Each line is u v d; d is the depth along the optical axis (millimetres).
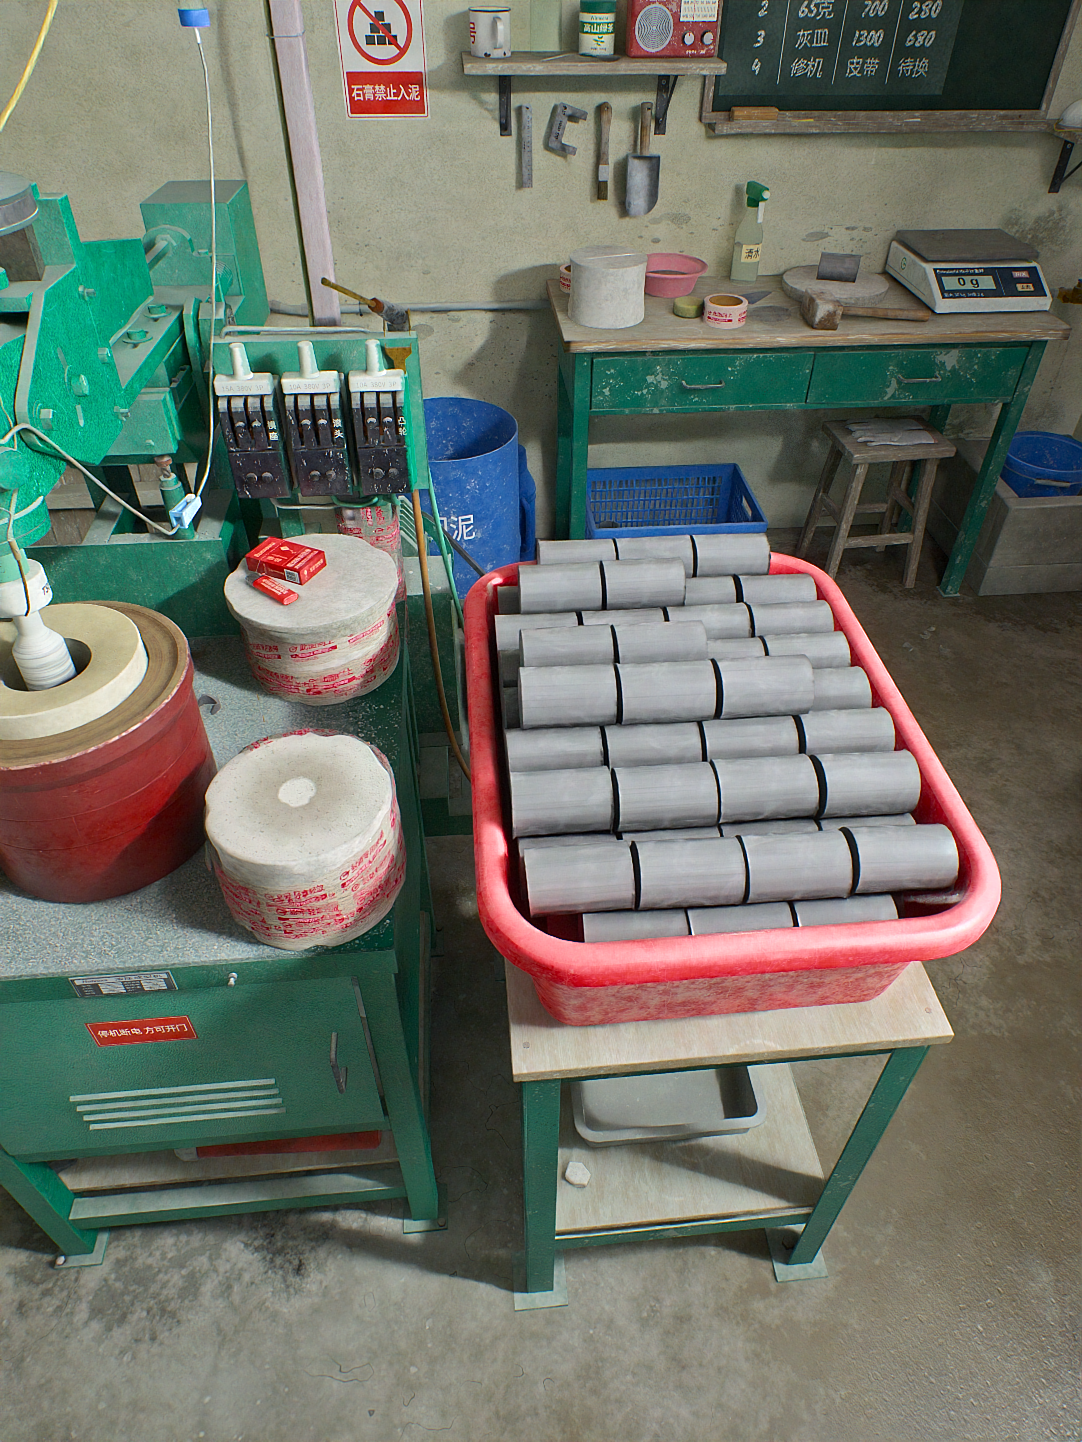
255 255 1726
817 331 2222
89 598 1299
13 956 956
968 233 2454
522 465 2702
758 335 2198
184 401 1228
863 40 2206
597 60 2061
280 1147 1384
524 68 2022
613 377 2260
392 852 986
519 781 910
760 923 877
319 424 1164
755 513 2670
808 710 979
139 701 924
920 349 2297
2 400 782
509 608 1173
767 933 821
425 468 1293
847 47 2212
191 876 1036
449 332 2570
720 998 940
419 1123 1254
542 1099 994
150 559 1268
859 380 2327
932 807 957
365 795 940
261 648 1220
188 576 1291
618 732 964
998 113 2329
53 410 828
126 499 1363
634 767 932
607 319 2204
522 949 811
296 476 1268
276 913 931
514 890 919
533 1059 942
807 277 2434
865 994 971
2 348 788
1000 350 2312
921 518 2696
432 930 1807
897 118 2314
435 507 1391
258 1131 1218
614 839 926
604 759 992
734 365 2270
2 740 879
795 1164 1344
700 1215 1292
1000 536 2674
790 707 970
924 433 2592
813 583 1209
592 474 2823
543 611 1130
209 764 1057
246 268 1644
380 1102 1200
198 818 1039
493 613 1241
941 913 843
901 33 2204
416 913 1443
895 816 954
